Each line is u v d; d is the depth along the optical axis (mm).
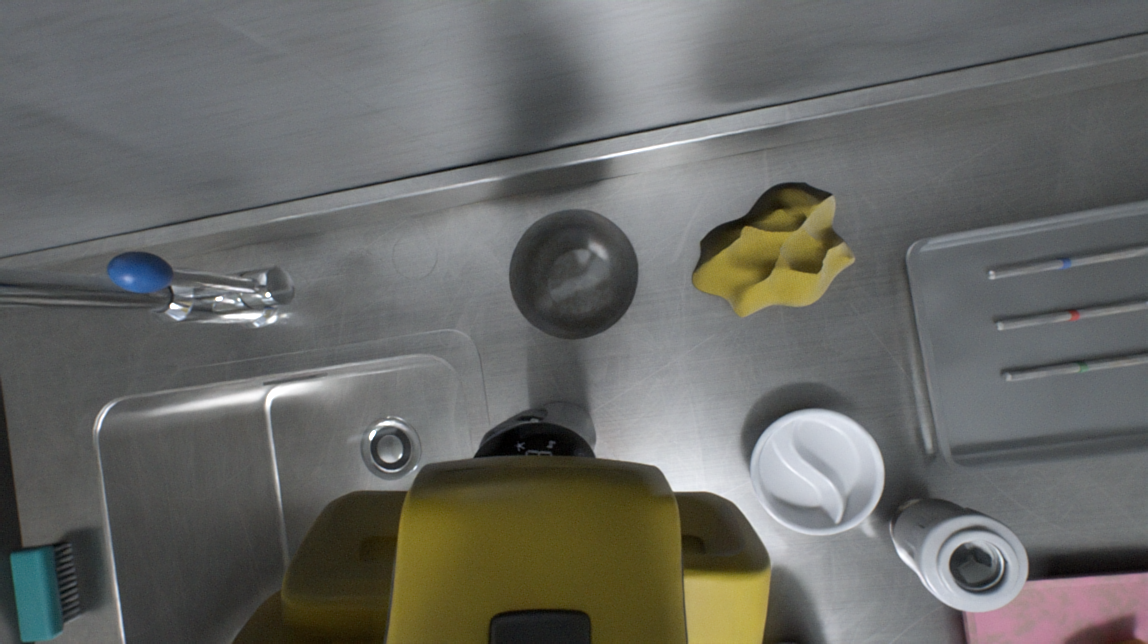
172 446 518
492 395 400
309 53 201
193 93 217
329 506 205
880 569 362
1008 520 350
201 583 527
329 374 599
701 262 365
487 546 95
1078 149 343
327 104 242
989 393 349
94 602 450
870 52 271
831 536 366
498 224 398
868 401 362
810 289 345
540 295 380
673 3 203
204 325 434
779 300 358
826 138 365
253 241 415
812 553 368
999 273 341
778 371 370
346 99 240
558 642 92
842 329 364
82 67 189
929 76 310
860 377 363
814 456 361
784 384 370
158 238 383
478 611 93
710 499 223
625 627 95
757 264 349
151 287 263
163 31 177
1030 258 345
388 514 201
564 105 280
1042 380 344
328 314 418
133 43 181
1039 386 344
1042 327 344
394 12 184
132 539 467
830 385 365
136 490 476
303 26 185
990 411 349
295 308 422
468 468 105
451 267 403
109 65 191
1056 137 345
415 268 408
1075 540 345
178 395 506
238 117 242
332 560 170
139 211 348
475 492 98
